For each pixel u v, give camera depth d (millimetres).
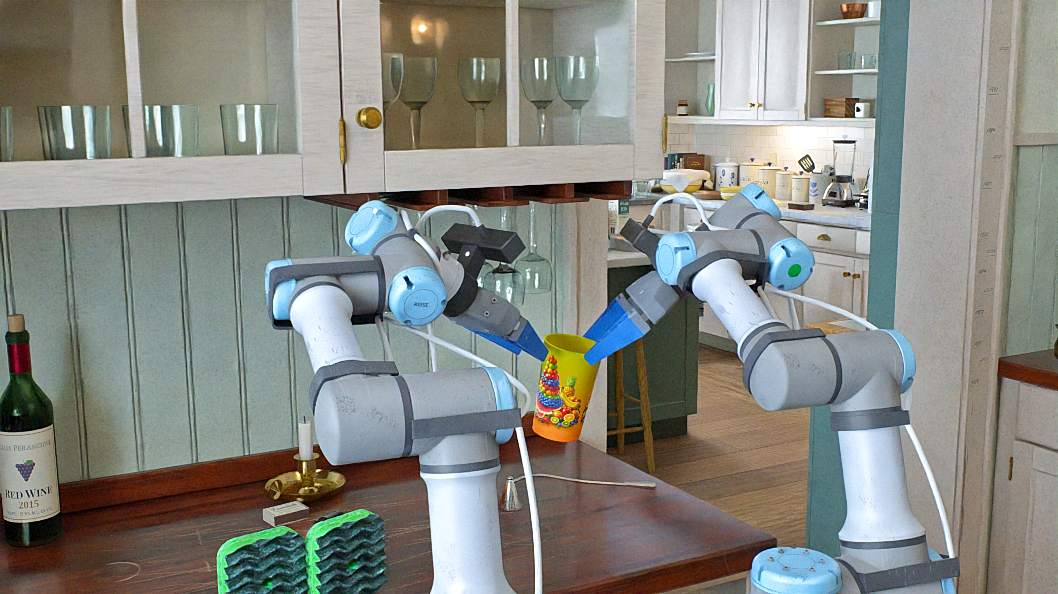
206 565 1502
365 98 1496
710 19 7639
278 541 1326
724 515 1669
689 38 7745
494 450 1034
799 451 4940
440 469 1016
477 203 1664
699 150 7872
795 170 7032
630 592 1470
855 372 1180
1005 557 2702
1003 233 2582
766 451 4944
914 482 2779
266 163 1446
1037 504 2620
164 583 1447
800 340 1185
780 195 6908
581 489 1785
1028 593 2664
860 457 1195
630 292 1471
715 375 6316
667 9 7625
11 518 1558
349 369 1023
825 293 6020
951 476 2675
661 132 1728
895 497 1186
